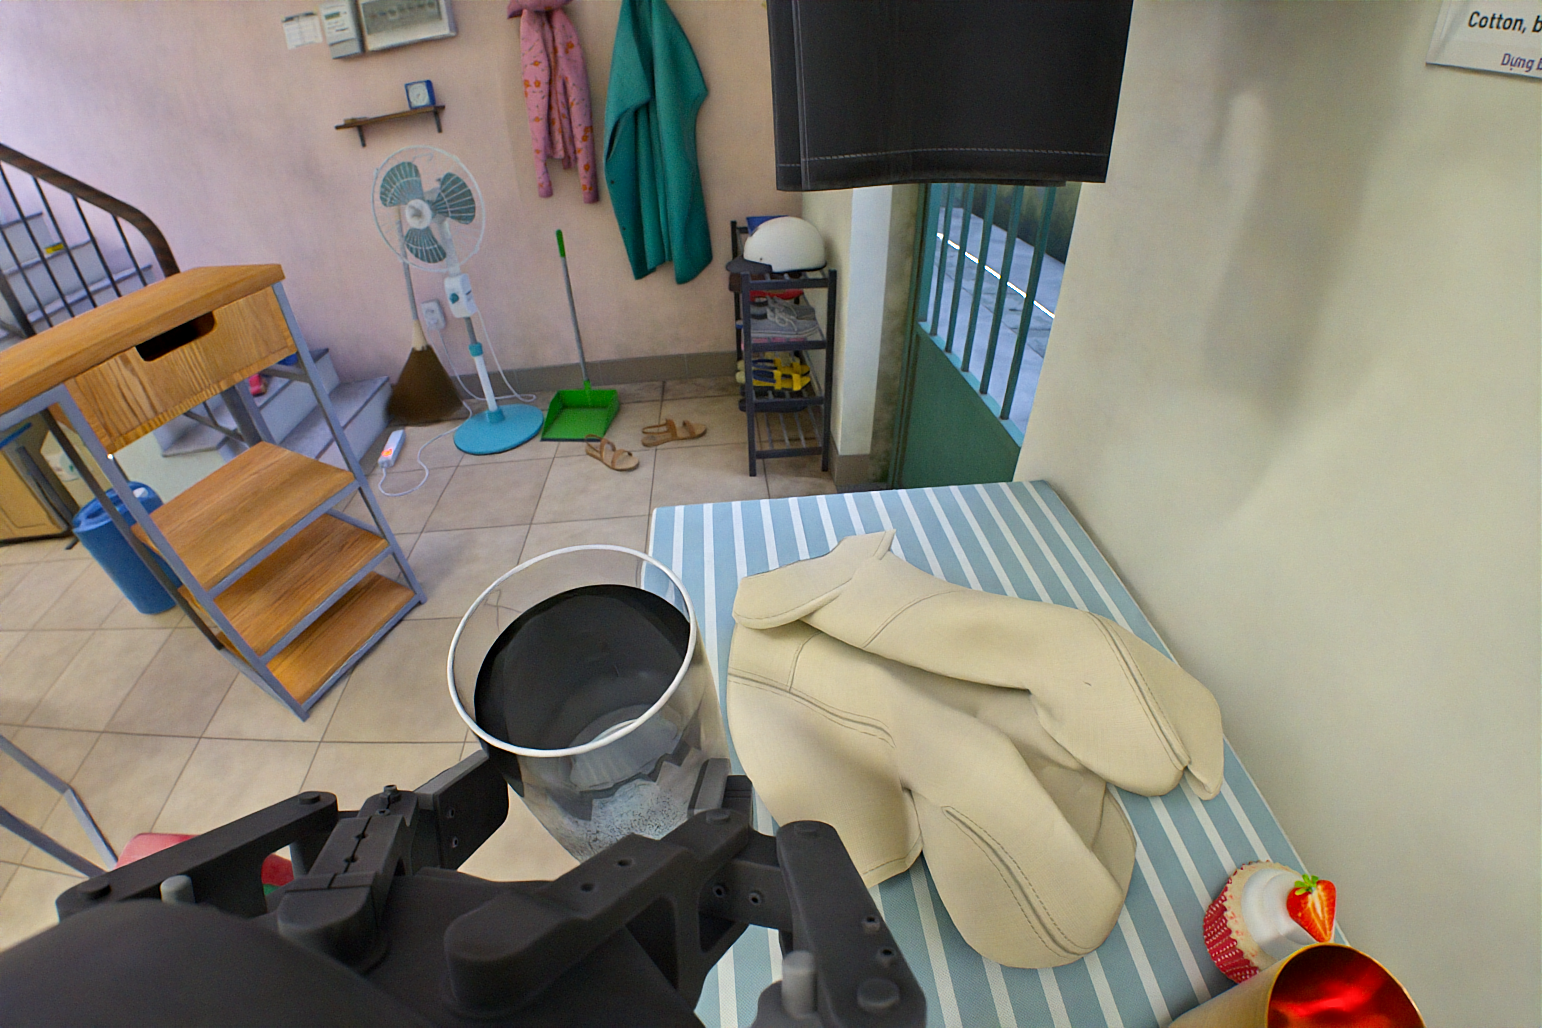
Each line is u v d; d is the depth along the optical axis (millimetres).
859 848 288
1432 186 202
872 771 345
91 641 1402
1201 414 400
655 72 1775
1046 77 244
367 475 2118
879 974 66
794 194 2214
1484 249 184
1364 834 259
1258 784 348
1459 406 209
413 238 1778
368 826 91
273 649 1150
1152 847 309
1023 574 503
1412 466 238
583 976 66
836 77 231
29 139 1502
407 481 2076
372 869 77
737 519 570
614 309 2434
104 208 1165
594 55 1816
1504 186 168
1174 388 428
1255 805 320
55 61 1372
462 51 1736
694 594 492
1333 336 279
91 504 1382
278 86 1671
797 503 588
